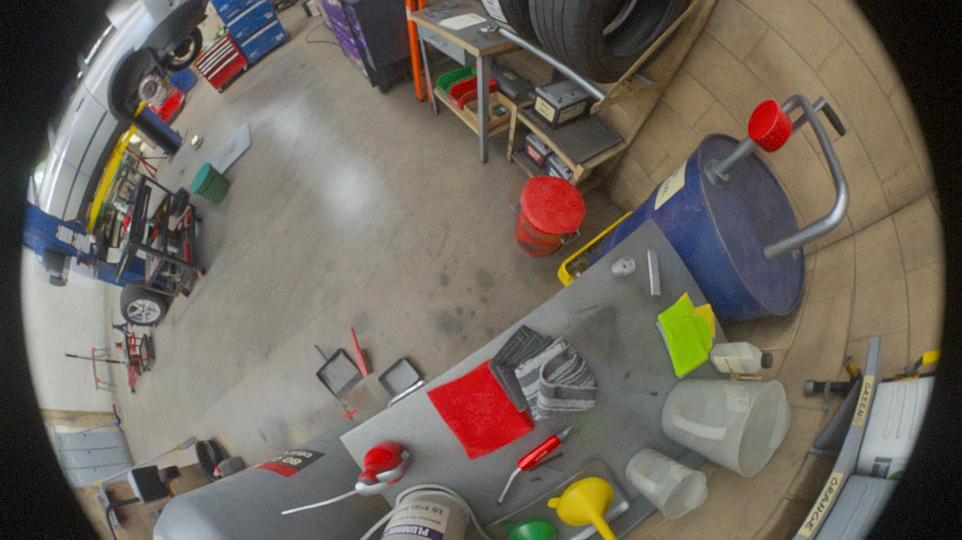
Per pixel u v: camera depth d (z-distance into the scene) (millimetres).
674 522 285
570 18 378
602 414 476
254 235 1567
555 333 519
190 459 1054
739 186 492
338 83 1959
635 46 632
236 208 1639
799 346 340
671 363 496
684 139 846
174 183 1835
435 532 295
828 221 131
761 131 277
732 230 459
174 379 1251
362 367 1299
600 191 1604
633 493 422
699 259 530
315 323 1413
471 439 455
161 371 1253
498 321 1416
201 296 1452
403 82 1899
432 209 1575
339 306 1438
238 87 2237
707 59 499
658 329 516
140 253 1603
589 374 483
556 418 478
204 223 1626
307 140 1770
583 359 506
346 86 1933
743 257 442
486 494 438
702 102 650
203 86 2605
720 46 414
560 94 1017
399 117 1780
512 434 455
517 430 455
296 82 2045
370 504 494
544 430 472
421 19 911
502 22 588
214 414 1217
